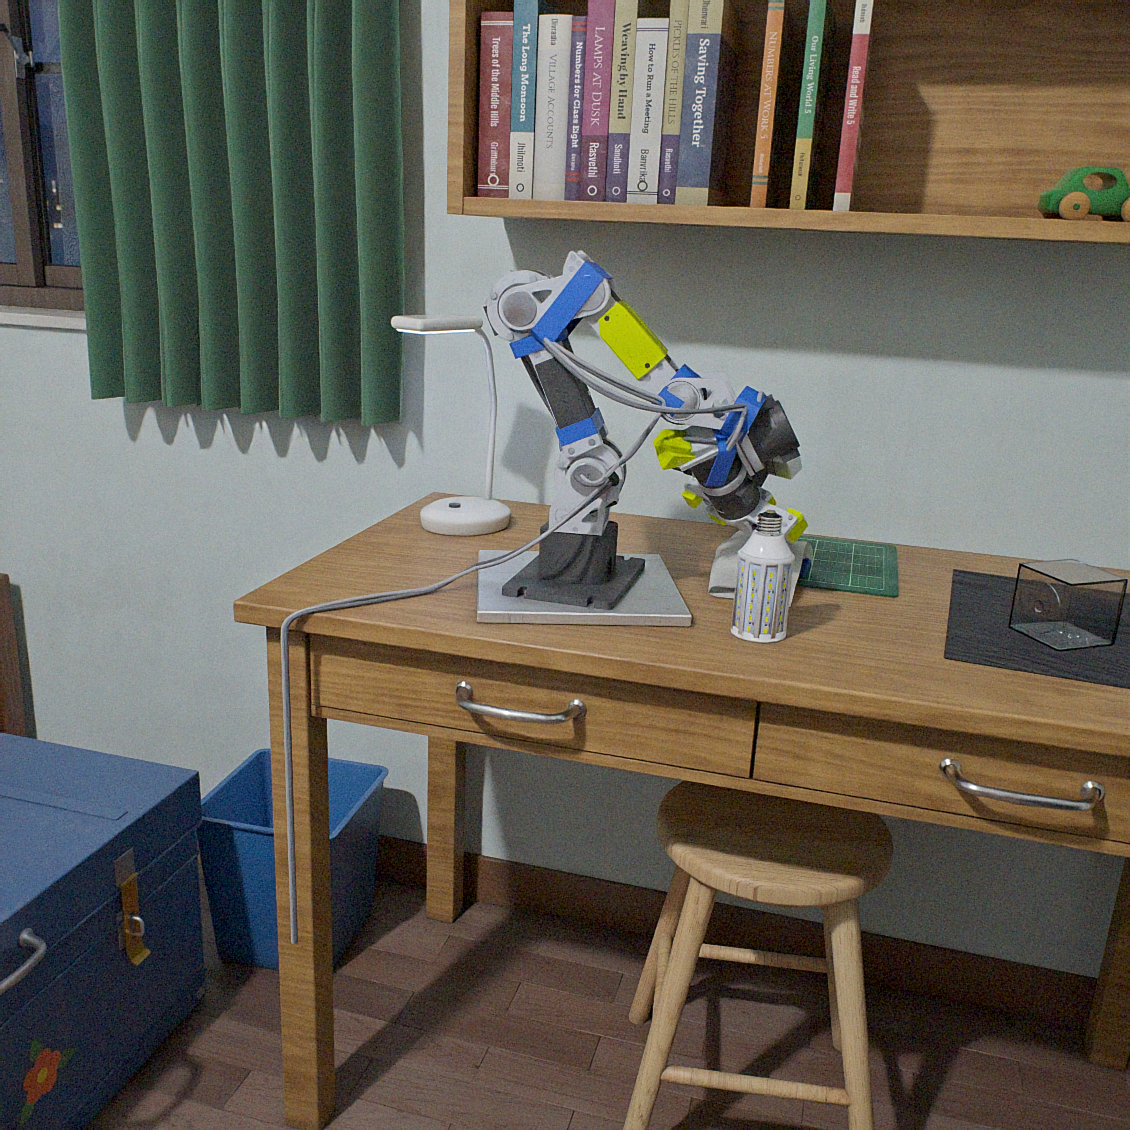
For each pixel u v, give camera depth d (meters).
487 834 1.898
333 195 1.577
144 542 1.930
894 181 1.428
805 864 1.273
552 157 1.367
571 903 1.875
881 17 1.381
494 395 1.524
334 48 1.523
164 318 1.686
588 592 1.206
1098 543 1.490
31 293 1.969
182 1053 1.549
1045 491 1.490
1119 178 1.256
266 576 1.878
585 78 1.328
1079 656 1.144
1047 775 1.031
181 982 1.584
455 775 1.781
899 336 1.488
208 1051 1.555
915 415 1.510
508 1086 1.517
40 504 1.970
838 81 1.414
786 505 1.594
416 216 1.629
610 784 1.803
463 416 1.696
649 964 1.592
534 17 1.327
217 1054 1.550
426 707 1.202
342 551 1.394
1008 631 1.209
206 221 1.636
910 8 1.369
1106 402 1.439
